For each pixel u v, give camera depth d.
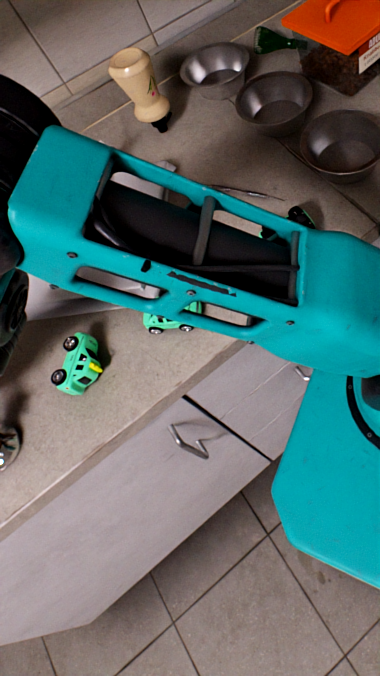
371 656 1.087
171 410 0.710
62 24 0.849
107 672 1.144
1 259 0.258
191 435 0.815
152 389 0.636
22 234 0.250
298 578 1.196
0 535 0.576
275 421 1.069
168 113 0.965
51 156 0.270
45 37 0.844
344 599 1.156
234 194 0.811
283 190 0.798
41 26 0.829
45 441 0.617
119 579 1.057
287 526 0.515
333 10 0.857
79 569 0.867
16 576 0.720
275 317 0.315
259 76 0.901
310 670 1.089
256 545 1.252
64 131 0.283
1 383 0.676
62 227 0.256
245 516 1.296
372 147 0.811
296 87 0.893
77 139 0.285
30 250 0.262
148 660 1.146
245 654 1.125
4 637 0.841
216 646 1.142
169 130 0.934
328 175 0.770
